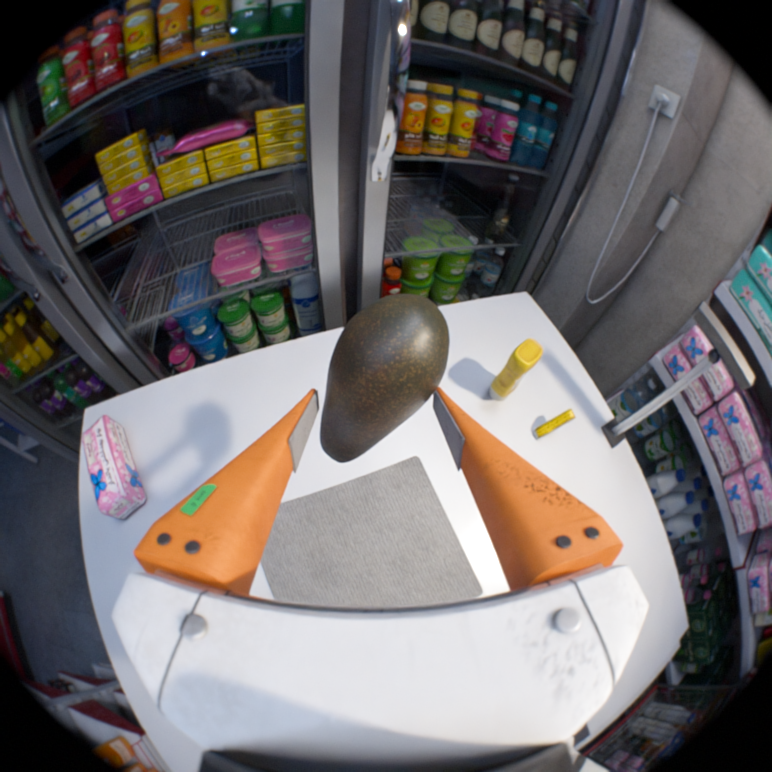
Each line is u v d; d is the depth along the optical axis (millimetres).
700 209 432
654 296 769
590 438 528
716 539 477
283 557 380
